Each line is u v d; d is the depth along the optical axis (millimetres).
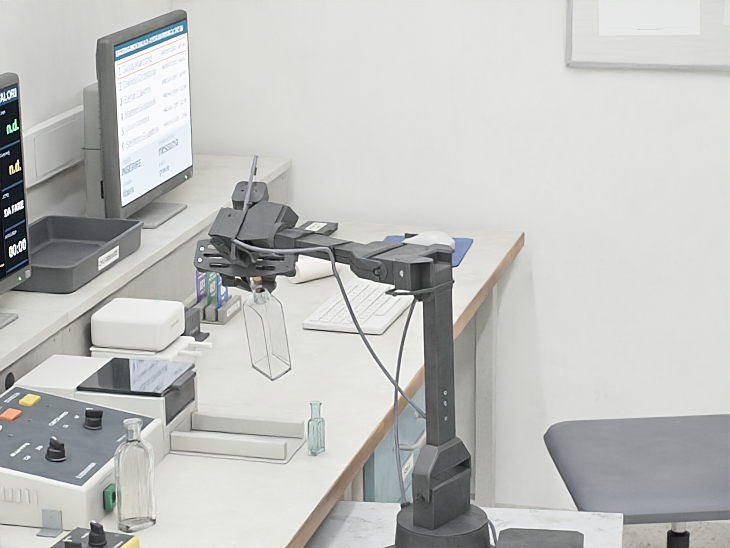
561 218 4105
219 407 3007
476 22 4040
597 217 4084
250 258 2679
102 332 3118
